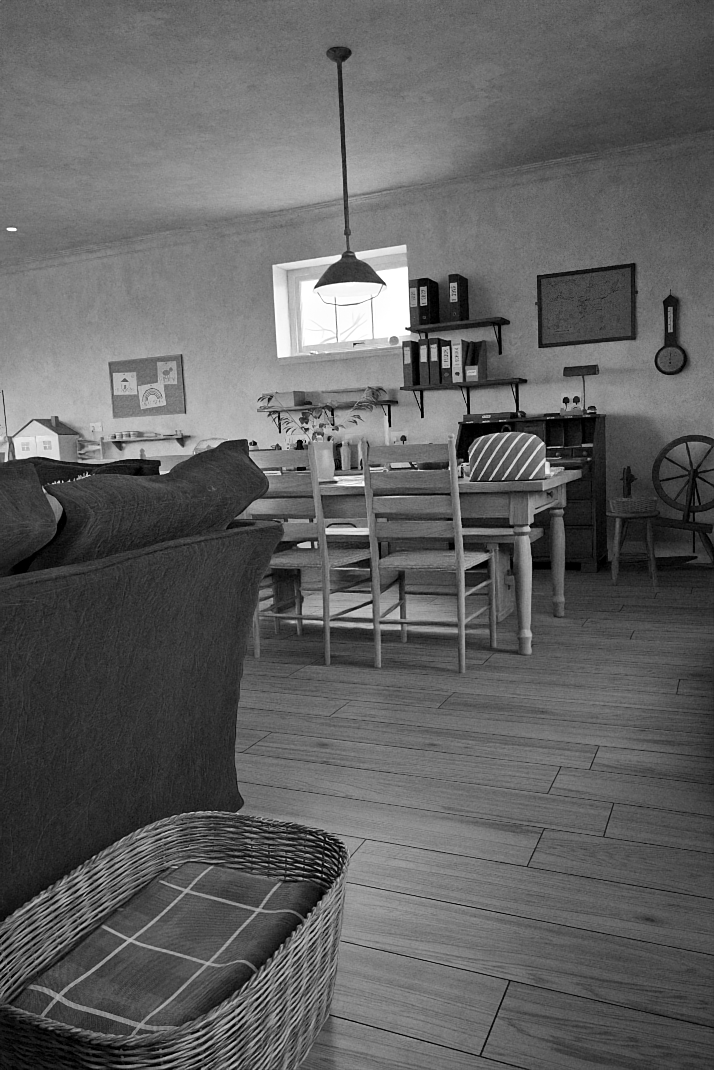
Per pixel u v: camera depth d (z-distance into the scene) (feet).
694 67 14.227
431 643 12.586
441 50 13.157
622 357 18.975
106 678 5.256
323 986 4.296
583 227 18.970
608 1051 4.154
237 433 23.538
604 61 13.829
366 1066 4.132
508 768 7.735
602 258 18.884
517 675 10.702
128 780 5.738
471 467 11.708
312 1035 4.250
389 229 20.901
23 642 4.476
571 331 19.343
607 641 12.204
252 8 11.625
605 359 19.135
